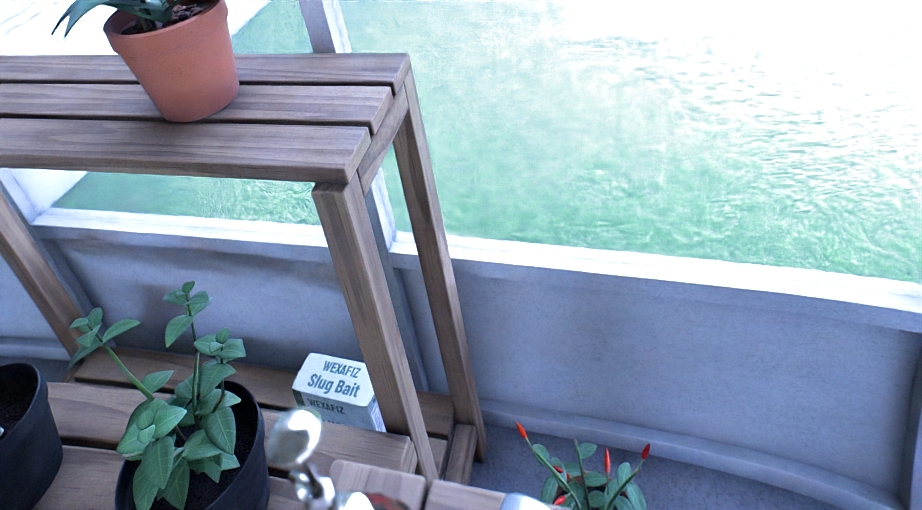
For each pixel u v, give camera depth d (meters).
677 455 1.094
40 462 0.787
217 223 1.157
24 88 0.852
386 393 0.752
